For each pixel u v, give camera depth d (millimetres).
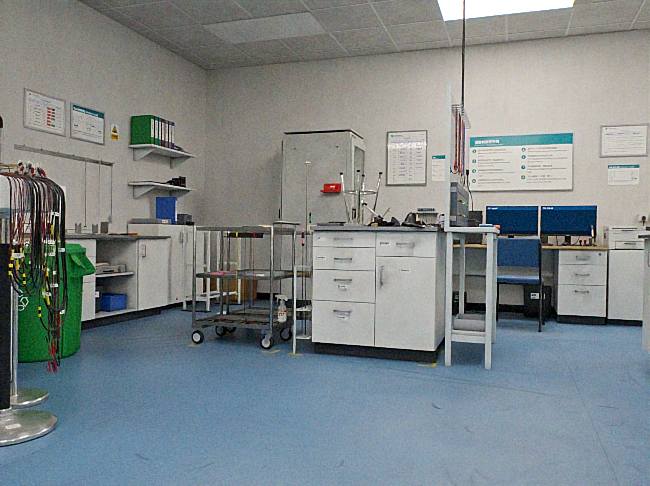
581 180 5989
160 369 3361
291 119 7048
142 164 6200
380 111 6683
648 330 3595
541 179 6102
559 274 5404
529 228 5976
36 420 2295
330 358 3729
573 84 6008
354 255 3723
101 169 5587
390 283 3647
